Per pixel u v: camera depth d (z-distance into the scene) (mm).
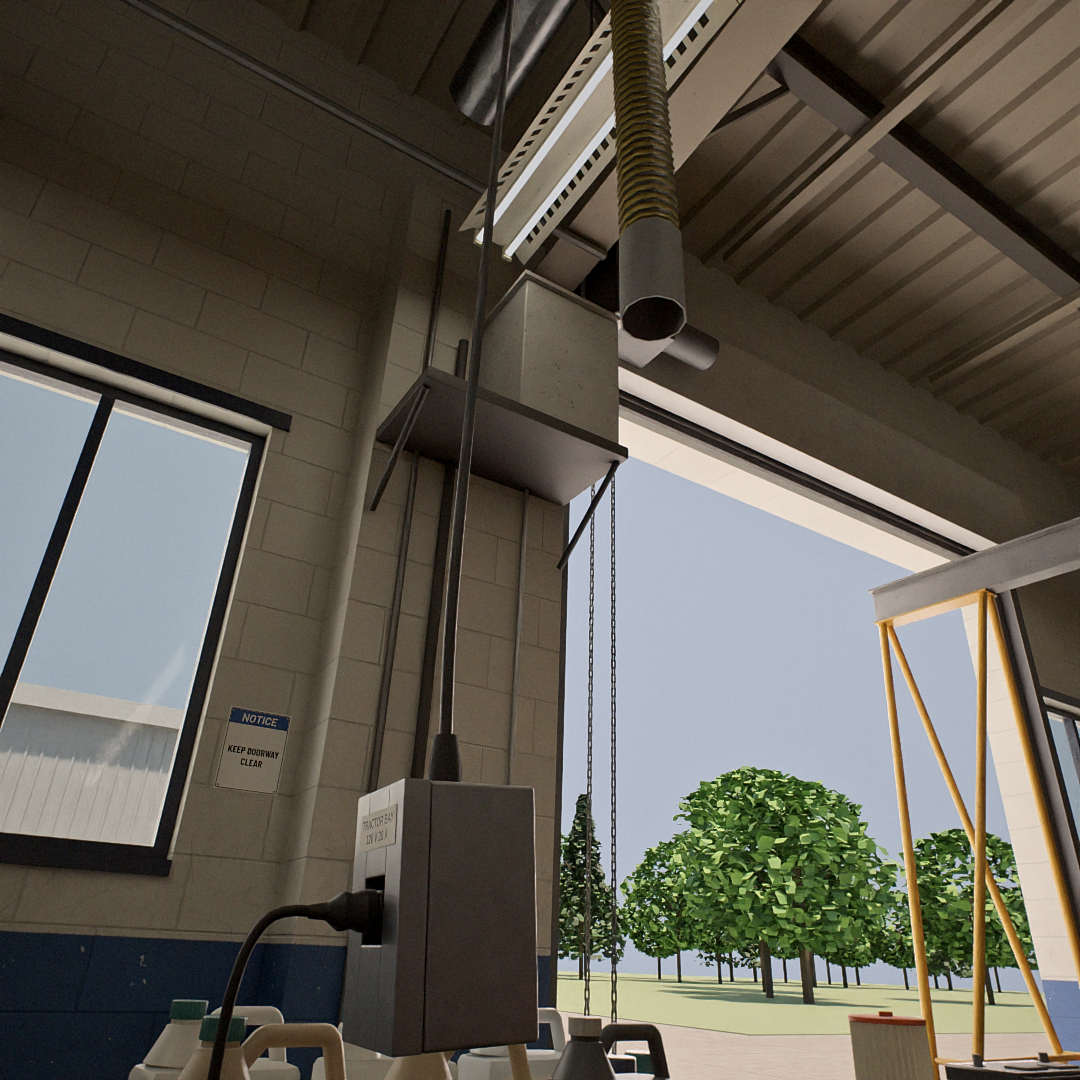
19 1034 2049
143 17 3483
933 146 4367
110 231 3020
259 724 2645
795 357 5384
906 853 3571
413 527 2957
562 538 3330
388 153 3993
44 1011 2091
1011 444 6765
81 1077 2082
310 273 3454
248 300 3235
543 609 3139
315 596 2919
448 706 747
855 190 4647
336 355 3367
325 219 3613
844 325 5639
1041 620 5879
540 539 3264
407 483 3015
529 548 3216
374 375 3287
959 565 4143
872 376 5876
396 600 2770
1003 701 5374
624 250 1547
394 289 3414
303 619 2862
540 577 3191
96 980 2172
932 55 3950
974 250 5053
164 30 3519
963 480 5376
